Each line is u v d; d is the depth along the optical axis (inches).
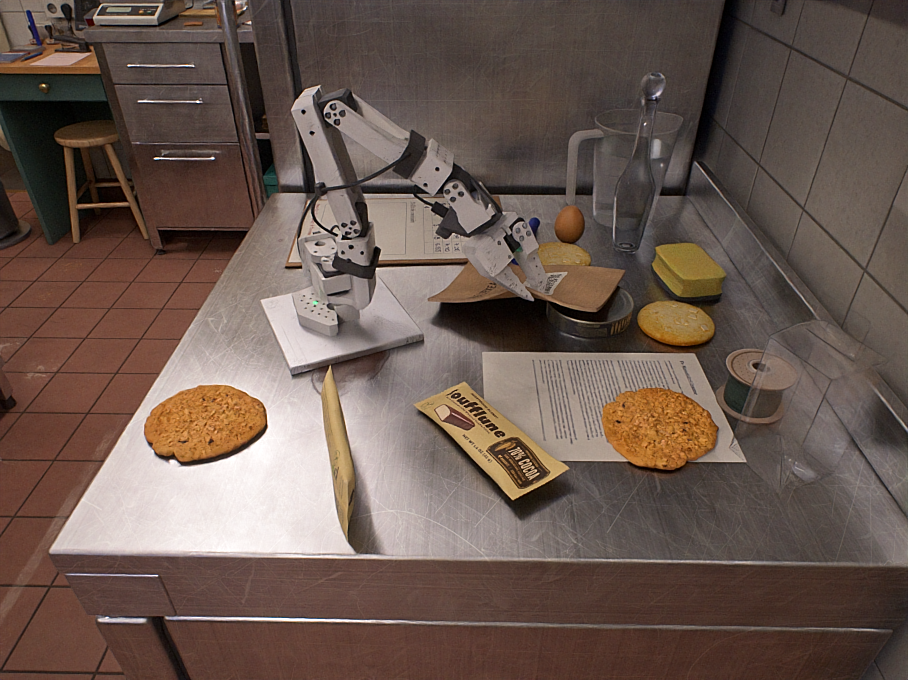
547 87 40.11
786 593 20.96
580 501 21.98
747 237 33.69
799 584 20.54
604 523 21.23
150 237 109.95
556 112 40.98
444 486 22.53
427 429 24.85
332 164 25.23
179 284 104.03
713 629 22.15
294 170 43.51
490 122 41.42
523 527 21.10
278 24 38.33
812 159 29.99
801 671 23.55
